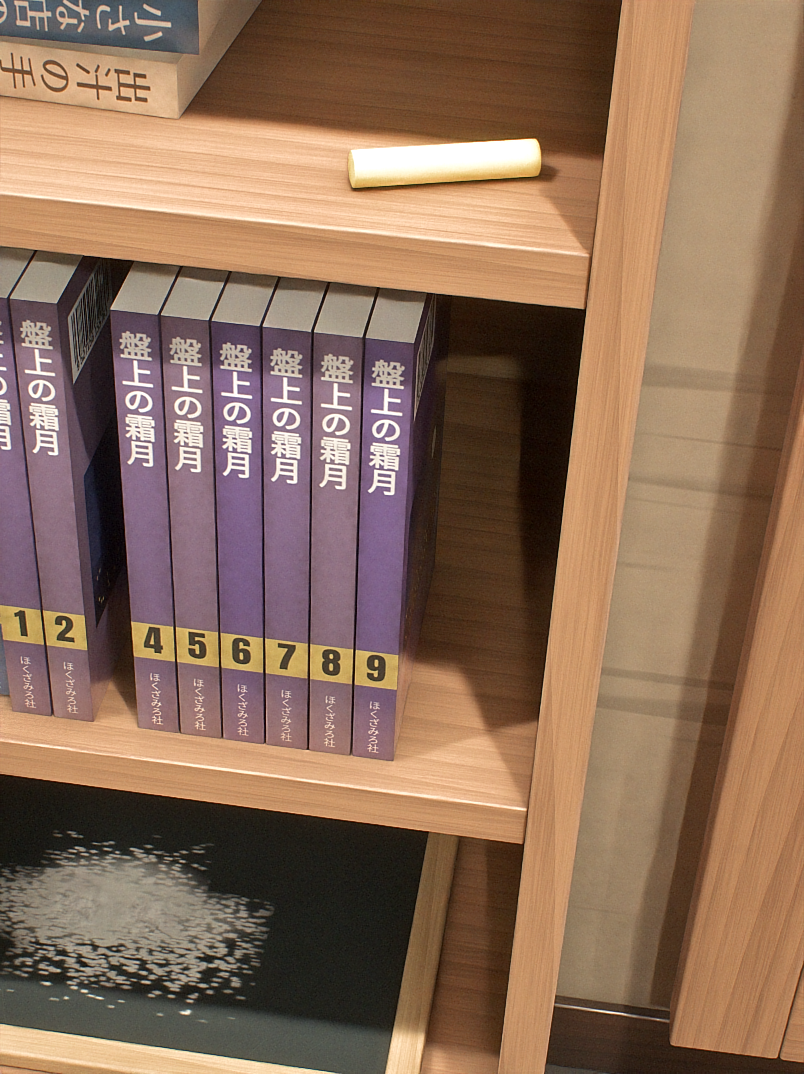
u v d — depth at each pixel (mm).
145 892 894
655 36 472
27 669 668
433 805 660
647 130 487
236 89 589
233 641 645
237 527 614
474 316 848
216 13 580
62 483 613
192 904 889
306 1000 849
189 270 588
